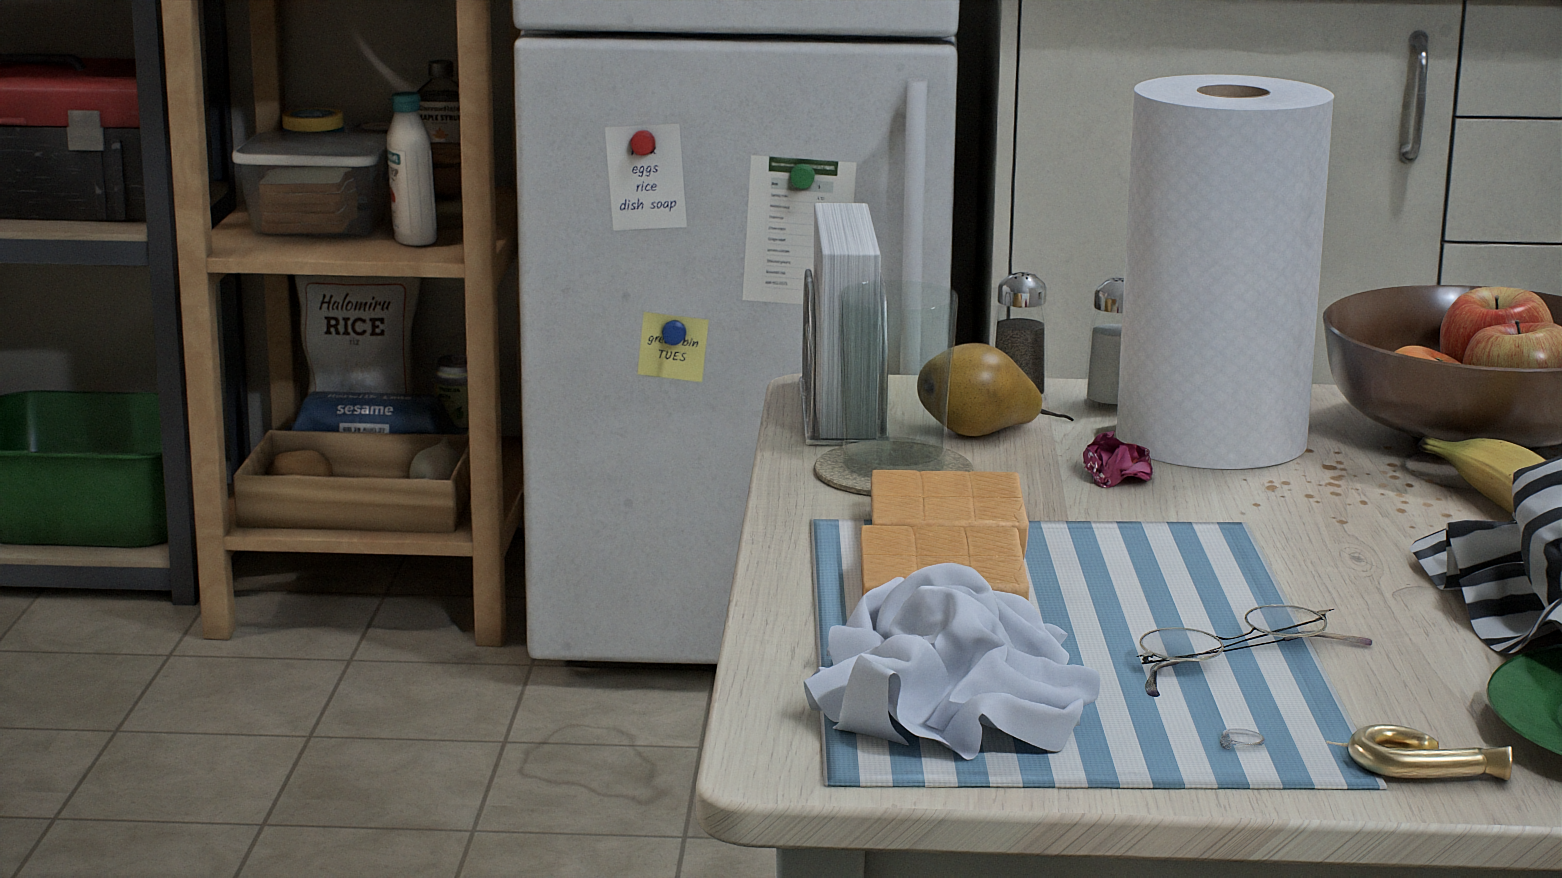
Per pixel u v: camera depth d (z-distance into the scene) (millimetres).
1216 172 1566
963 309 3558
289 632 3290
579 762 2927
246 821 2777
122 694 3097
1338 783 1184
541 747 2965
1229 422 1613
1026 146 2895
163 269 3233
